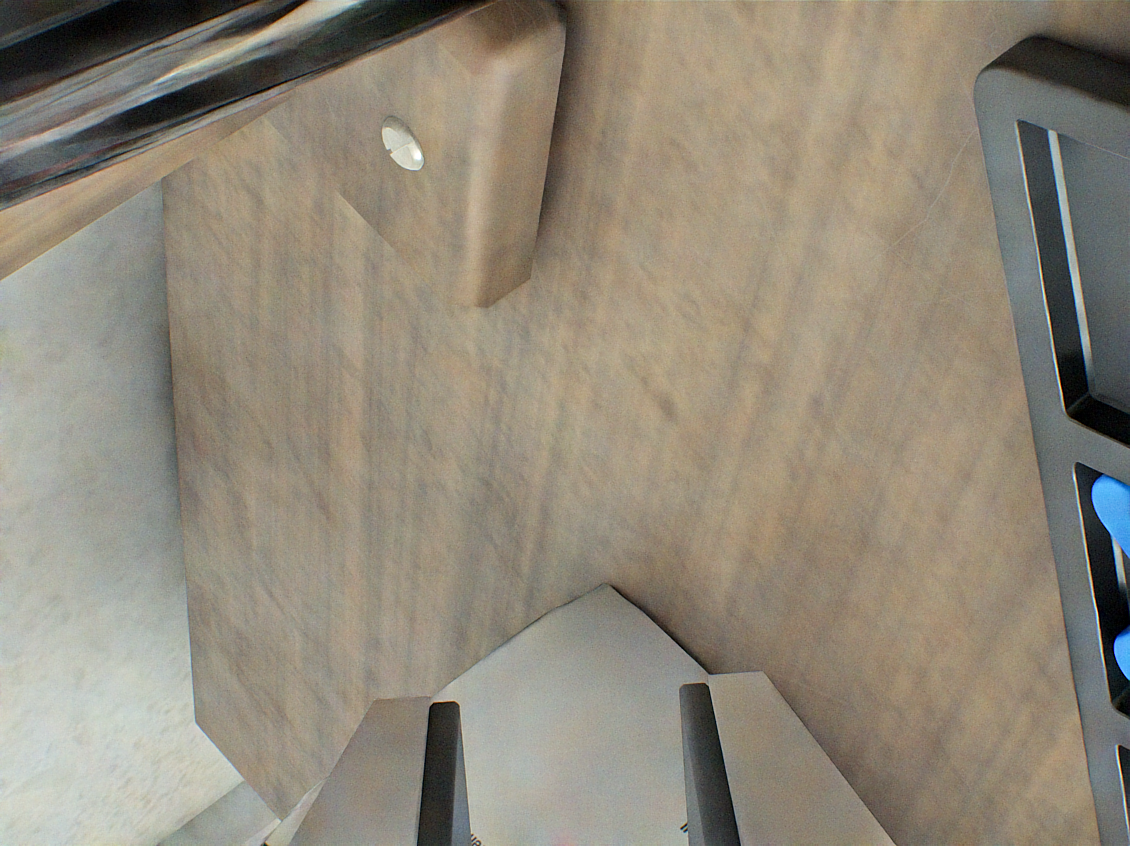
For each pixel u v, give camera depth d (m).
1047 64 0.259
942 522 0.334
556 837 0.395
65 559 0.623
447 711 0.174
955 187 0.291
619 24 0.327
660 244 0.351
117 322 0.560
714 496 0.380
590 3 0.330
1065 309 0.281
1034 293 0.279
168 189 0.482
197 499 0.574
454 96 0.336
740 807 0.152
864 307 0.320
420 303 0.422
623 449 0.394
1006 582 0.330
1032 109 0.261
